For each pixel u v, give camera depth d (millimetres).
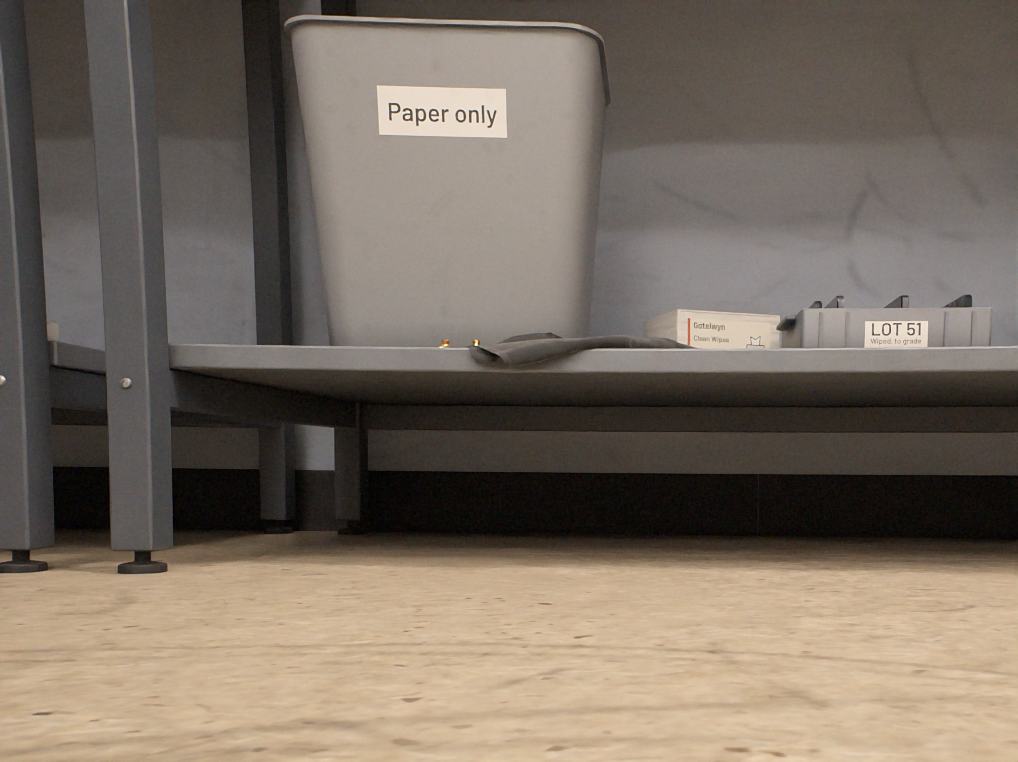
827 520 1642
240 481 1699
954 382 1137
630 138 1636
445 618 734
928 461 1631
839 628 701
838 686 515
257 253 1591
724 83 1623
